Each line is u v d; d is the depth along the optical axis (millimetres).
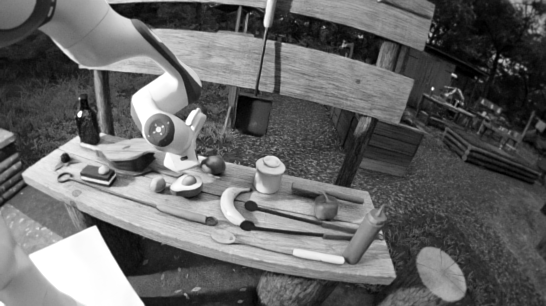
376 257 586
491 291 1025
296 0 592
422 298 714
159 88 474
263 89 745
